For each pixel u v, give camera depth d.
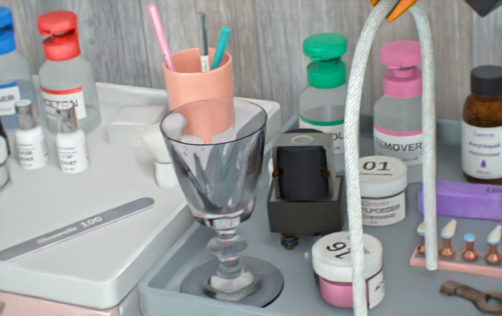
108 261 1.089
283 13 1.346
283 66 1.377
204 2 1.383
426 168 0.947
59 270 1.083
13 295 1.066
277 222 1.043
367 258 0.970
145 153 1.279
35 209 1.189
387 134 1.149
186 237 1.065
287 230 1.045
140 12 1.427
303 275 1.040
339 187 1.049
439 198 1.100
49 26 1.278
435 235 0.976
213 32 1.396
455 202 1.096
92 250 1.109
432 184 0.953
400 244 1.071
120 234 1.130
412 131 1.140
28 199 1.209
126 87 1.379
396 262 1.046
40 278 1.037
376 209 1.092
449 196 1.095
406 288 1.009
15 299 1.065
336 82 1.170
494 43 1.258
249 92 1.413
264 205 1.156
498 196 1.082
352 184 0.839
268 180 1.200
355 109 0.817
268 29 1.364
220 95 1.234
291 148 1.016
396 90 1.135
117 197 1.196
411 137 1.143
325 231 1.040
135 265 1.045
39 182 1.240
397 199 1.092
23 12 1.500
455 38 1.273
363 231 1.097
